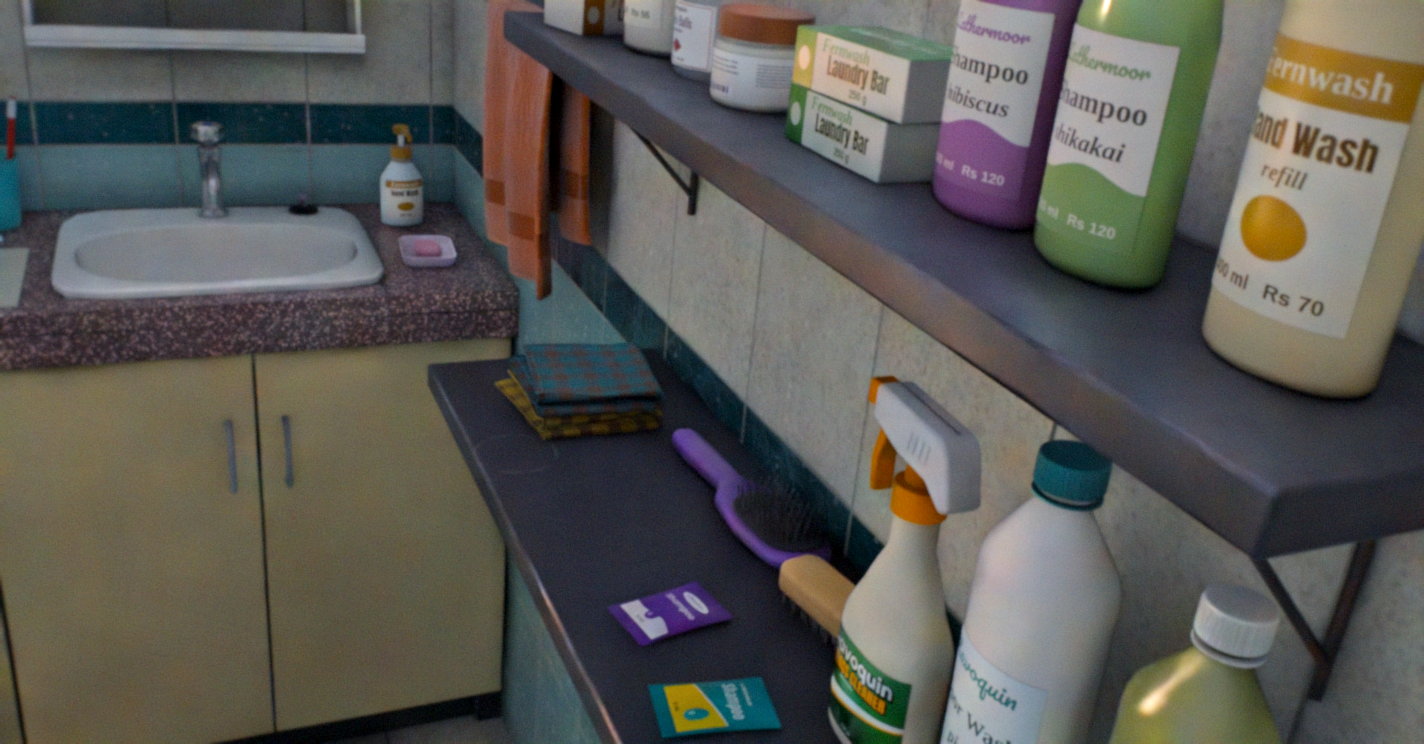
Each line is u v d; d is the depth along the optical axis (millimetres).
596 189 1468
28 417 1642
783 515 977
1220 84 595
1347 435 413
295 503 1840
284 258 1983
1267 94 440
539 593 897
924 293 532
